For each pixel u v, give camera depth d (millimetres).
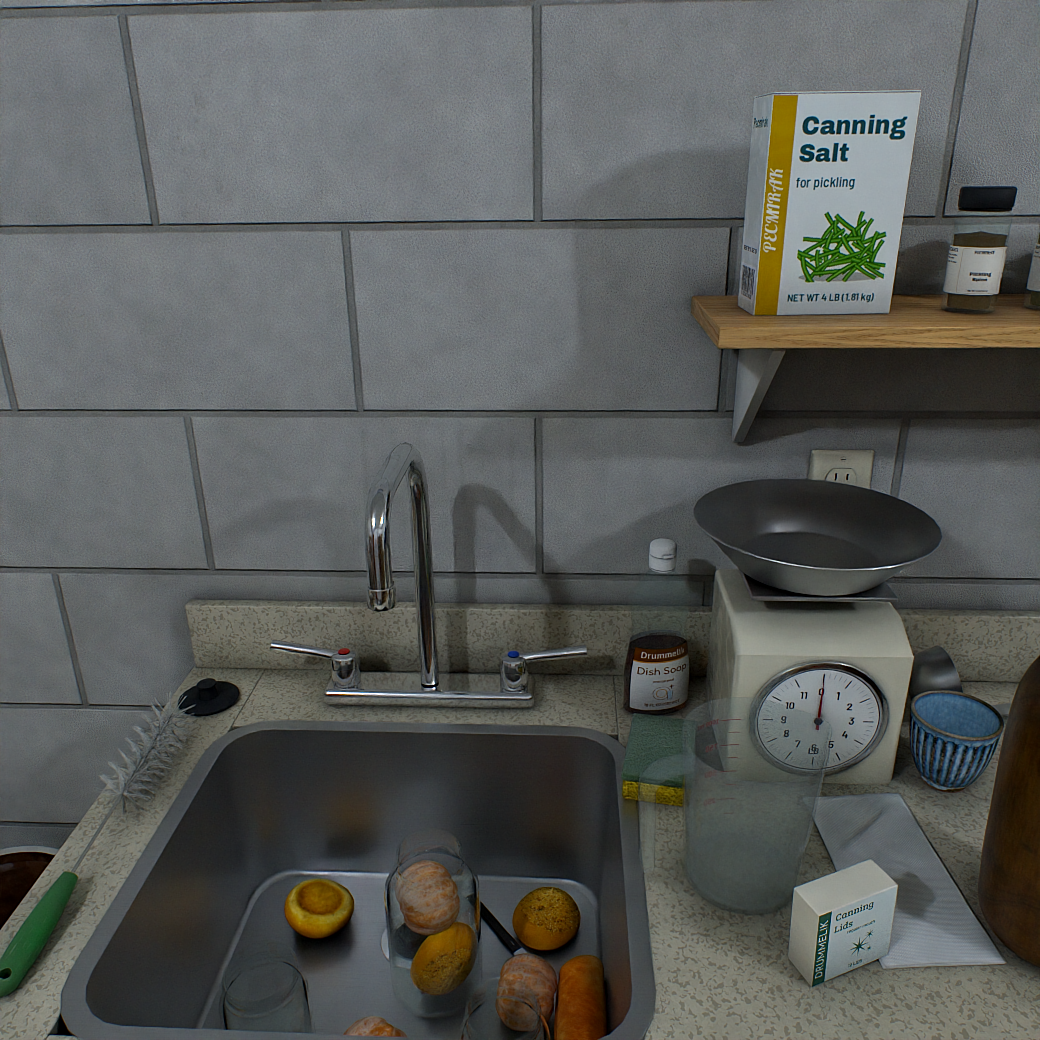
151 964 793
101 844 834
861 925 676
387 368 982
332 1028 869
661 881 782
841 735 875
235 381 997
